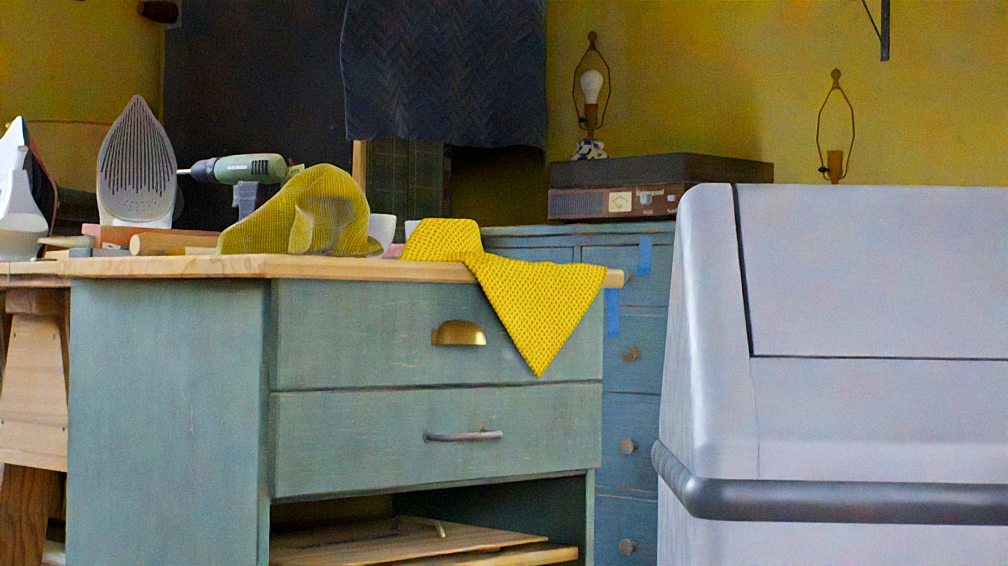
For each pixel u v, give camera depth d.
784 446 1.130
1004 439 1.131
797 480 1.128
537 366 2.071
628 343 3.596
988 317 1.207
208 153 4.161
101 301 2.032
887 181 3.714
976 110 3.564
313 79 3.875
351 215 1.964
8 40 4.078
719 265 1.244
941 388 1.162
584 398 2.174
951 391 1.160
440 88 3.878
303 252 1.910
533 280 2.073
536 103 4.070
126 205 2.543
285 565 2.012
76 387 2.068
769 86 3.945
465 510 2.369
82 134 3.782
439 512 2.407
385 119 3.734
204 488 1.873
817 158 3.845
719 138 4.045
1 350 3.112
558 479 2.244
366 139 3.712
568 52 4.402
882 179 3.723
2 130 4.066
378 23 3.744
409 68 3.817
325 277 1.836
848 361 1.179
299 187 1.937
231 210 4.088
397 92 3.790
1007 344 1.189
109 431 2.013
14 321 2.388
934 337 1.194
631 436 3.584
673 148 4.145
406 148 3.830
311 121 3.881
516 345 2.046
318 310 1.840
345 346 1.869
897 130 3.699
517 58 4.077
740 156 4.000
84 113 4.235
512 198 4.535
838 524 1.129
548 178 4.442
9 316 3.130
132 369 1.981
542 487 2.265
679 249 1.296
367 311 1.894
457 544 2.103
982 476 1.127
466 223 2.183
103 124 3.798
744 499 1.123
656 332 3.542
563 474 2.174
